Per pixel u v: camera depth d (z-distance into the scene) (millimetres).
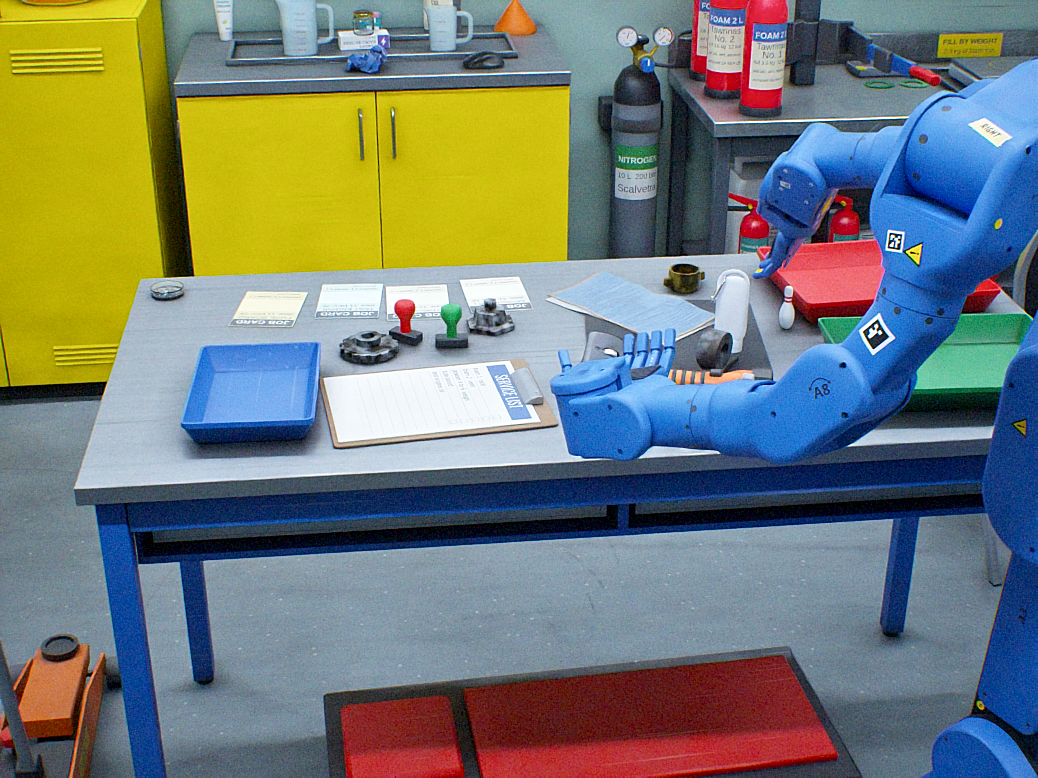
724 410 1624
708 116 3894
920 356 1491
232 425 2020
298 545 2089
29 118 3703
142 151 3772
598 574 3290
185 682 2937
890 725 2815
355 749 2566
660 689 2758
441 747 2571
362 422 2092
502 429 2077
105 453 2021
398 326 2373
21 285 3891
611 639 3069
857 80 4233
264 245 3867
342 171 3804
